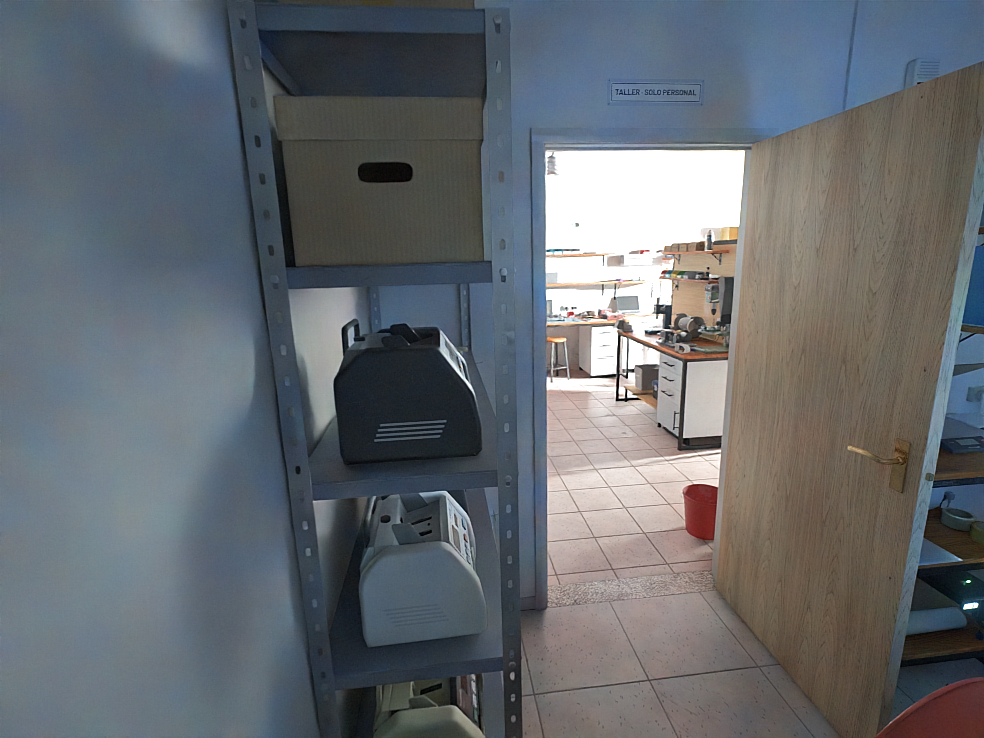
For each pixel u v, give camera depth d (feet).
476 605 3.120
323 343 3.718
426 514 3.583
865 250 4.761
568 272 22.143
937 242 4.074
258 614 2.221
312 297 3.463
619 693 6.018
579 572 8.342
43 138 1.127
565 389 19.720
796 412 5.807
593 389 19.606
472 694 3.695
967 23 6.365
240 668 2.008
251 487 2.216
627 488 11.264
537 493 7.040
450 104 2.374
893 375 4.533
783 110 6.331
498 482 2.771
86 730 1.165
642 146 6.348
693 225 22.343
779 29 6.114
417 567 3.008
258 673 2.187
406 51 2.682
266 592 2.329
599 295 22.534
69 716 1.116
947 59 6.435
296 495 2.651
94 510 1.228
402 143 2.397
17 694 0.987
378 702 3.405
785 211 5.817
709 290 12.850
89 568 1.201
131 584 1.355
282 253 2.383
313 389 3.363
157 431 1.514
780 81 6.250
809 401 5.591
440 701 3.490
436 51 2.693
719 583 7.677
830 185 5.139
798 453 5.808
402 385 2.723
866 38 6.259
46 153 1.134
